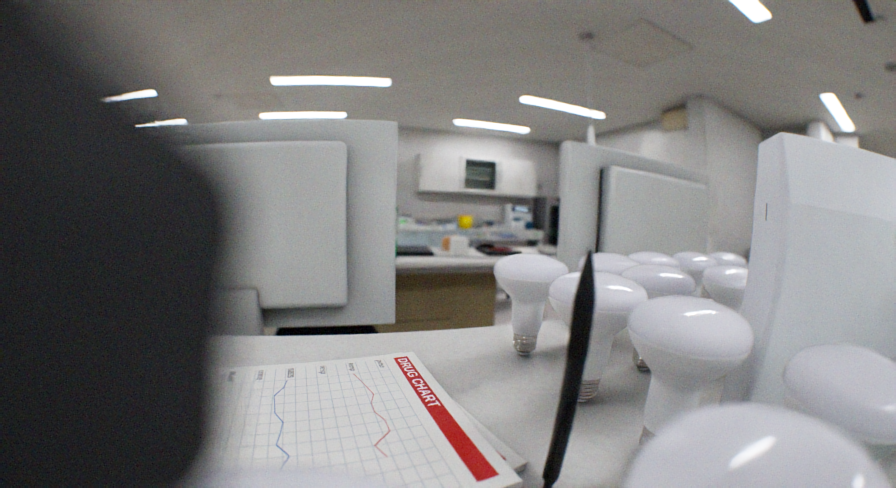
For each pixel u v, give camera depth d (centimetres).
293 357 32.4
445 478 15.9
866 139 171.4
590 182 57.3
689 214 61.8
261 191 42.1
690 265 39.4
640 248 58.7
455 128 535.9
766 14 102.0
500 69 284.5
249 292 42.8
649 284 26.1
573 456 18.6
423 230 510.4
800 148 12.0
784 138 12.6
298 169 42.9
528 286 30.6
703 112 254.8
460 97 375.3
